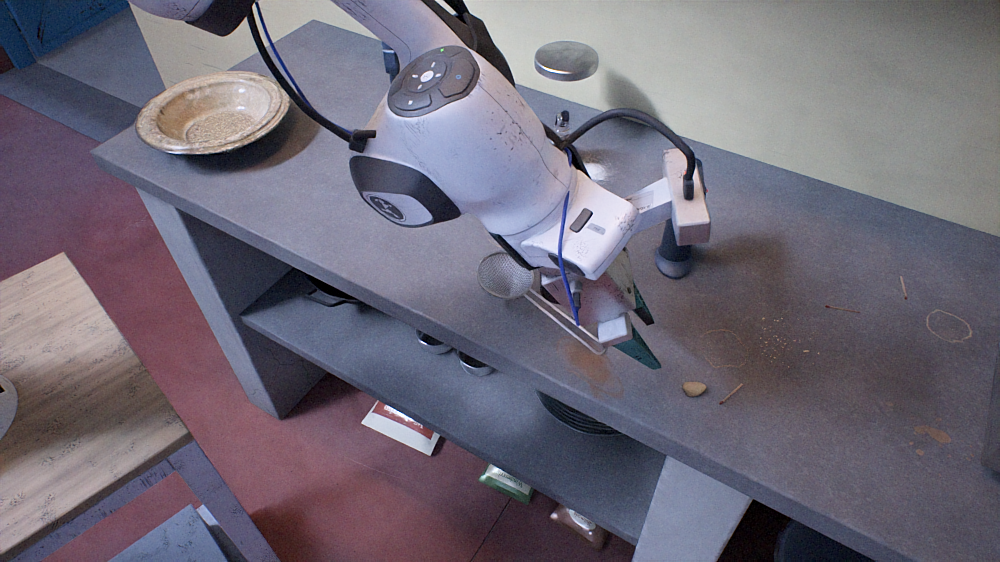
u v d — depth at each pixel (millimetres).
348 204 1029
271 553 968
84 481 686
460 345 874
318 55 1337
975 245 951
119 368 781
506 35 1204
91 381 769
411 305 889
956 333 846
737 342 840
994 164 909
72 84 2788
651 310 878
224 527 857
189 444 732
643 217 552
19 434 724
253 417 1699
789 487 710
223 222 1025
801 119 1012
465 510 1527
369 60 1321
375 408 1666
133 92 2742
